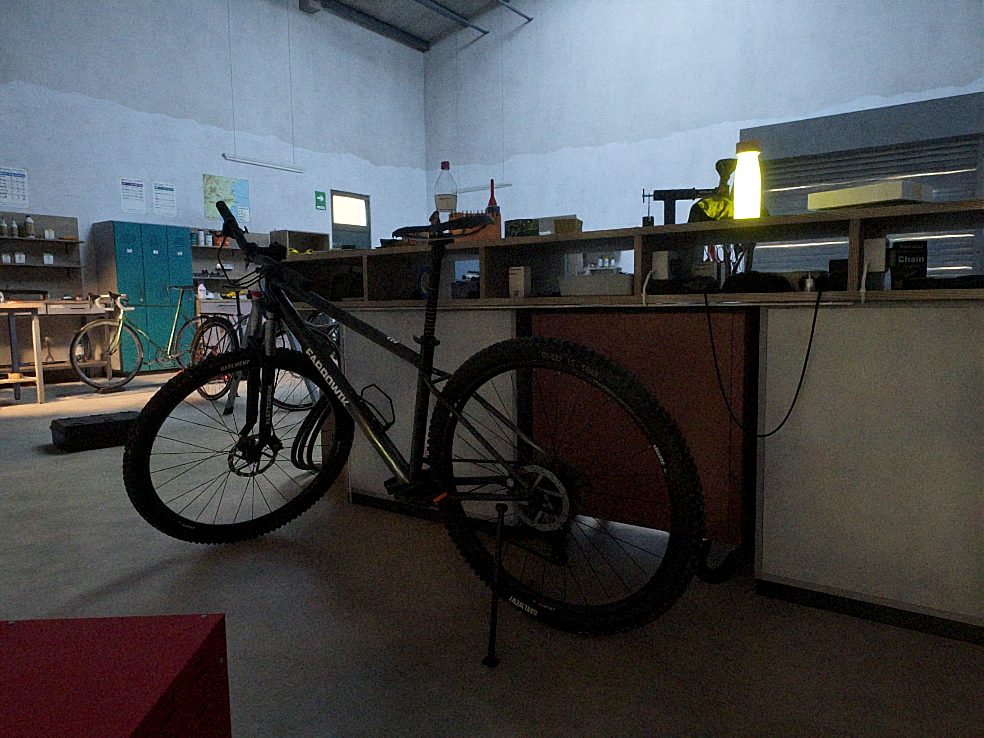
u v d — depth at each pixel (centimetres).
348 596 189.2
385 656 156.6
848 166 870.1
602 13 1048.2
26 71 745.0
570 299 203.0
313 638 165.6
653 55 1007.5
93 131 803.0
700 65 969.4
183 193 895.7
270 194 1004.0
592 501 209.1
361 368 267.5
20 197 745.2
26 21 743.0
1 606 186.3
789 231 185.3
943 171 812.9
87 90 795.8
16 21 735.5
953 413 155.9
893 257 163.0
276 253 196.2
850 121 832.0
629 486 201.5
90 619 102.6
